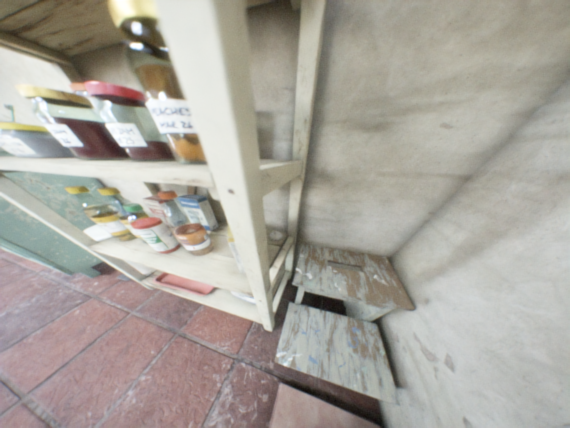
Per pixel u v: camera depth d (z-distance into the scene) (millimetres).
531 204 222
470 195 318
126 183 723
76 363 503
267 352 537
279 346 409
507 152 270
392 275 423
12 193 362
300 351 399
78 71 415
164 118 154
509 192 252
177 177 145
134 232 480
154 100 145
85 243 500
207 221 578
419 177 355
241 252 210
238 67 86
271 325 529
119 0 108
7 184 354
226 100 87
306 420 379
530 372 185
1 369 487
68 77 396
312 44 237
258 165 139
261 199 166
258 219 171
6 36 308
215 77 81
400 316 434
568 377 160
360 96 290
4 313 653
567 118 208
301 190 434
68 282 812
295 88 309
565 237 185
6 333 582
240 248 203
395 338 431
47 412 410
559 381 165
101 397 435
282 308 690
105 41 329
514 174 251
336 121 327
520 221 229
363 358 387
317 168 410
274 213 575
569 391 158
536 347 186
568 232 184
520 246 222
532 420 175
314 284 390
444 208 376
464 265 294
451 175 335
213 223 614
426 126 293
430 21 217
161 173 148
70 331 592
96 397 435
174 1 66
